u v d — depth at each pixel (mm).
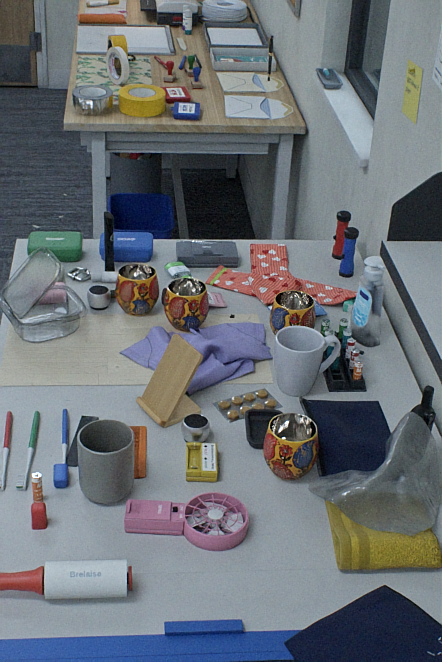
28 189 4203
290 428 1541
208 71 3218
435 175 1084
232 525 1388
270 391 1712
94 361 1764
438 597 1326
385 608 1298
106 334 1842
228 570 1351
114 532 1403
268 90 3080
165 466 1530
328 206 2589
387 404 1695
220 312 1930
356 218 2283
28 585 1275
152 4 3749
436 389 1710
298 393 1694
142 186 3821
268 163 3633
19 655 1210
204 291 1825
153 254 2123
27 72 5258
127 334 1845
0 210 4018
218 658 1220
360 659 1222
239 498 1476
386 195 2025
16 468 1511
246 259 2122
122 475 1420
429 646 1246
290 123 2842
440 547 1407
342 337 1834
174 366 1618
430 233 1123
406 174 1882
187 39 3520
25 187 4219
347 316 1938
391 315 1992
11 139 4674
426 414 1507
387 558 1348
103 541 1387
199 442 1570
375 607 1298
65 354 1779
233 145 2952
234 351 1746
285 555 1380
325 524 1436
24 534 1392
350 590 1330
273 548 1390
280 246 2141
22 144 4627
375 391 1726
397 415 1669
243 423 1632
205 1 3765
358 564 1345
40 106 5073
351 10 2600
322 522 1439
